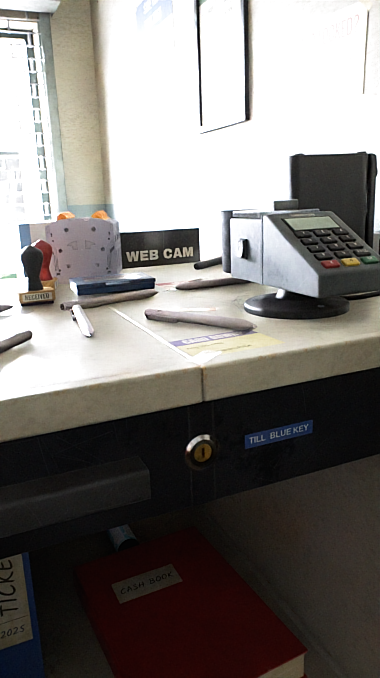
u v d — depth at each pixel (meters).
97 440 0.404
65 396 0.369
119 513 0.425
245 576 0.881
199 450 0.441
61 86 2.983
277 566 0.832
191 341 0.476
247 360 0.423
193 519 1.041
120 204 2.934
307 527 0.736
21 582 0.591
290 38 1.370
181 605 0.763
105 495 0.387
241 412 0.451
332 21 1.222
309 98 1.333
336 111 1.250
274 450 0.475
